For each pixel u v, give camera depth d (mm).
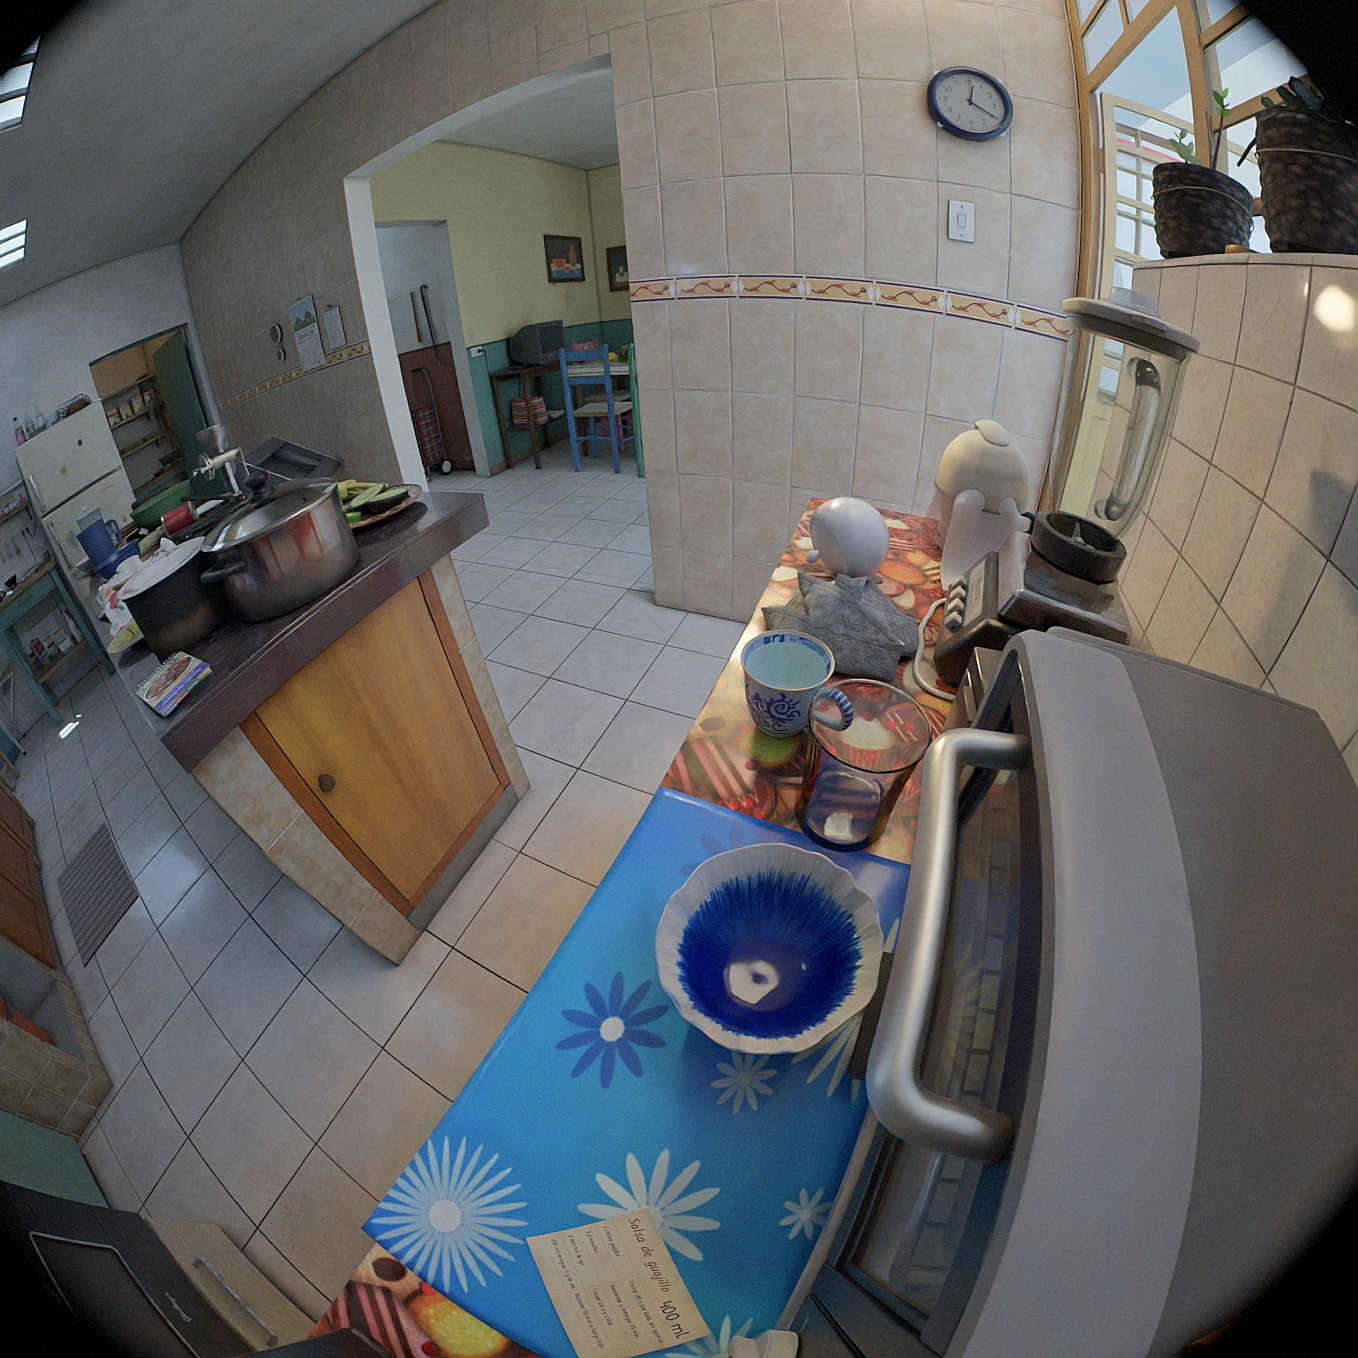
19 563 1530
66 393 1530
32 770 1441
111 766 1502
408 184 2083
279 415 2445
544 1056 241
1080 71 371
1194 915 88
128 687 526
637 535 2675
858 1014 247
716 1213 163
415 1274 121
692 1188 176
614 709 1675
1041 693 171
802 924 280
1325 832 82
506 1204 166
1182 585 354
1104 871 107
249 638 591
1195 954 78
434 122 1086
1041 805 141
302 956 995
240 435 2776
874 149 818
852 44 611
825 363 1284
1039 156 623
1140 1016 72
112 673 2117
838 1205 138
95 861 1098
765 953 280
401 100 1026
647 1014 261
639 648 1917
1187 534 345
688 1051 242
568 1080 229
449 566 975
